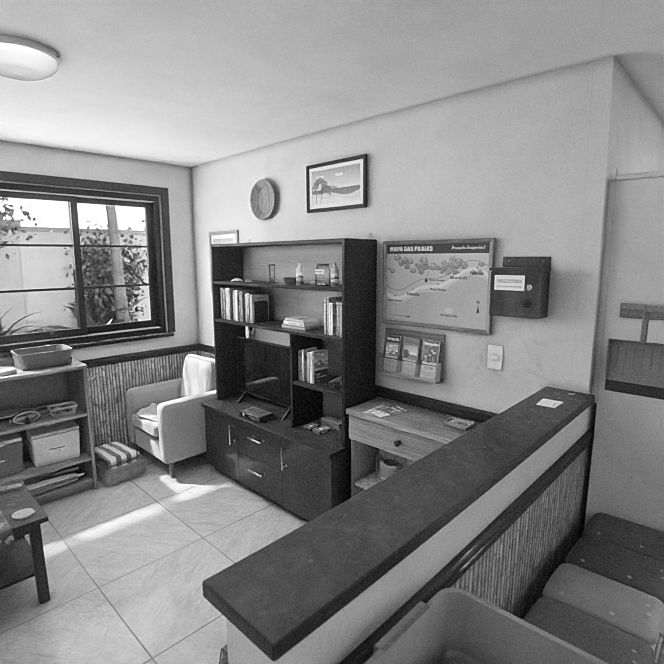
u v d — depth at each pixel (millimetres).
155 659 1849
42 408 3190
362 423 2519
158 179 3785
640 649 1263
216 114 2524
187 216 4009
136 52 1742
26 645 1901
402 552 928
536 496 1557
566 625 1356
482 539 1259
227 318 3392
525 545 1573
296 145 3047
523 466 1478
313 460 2657
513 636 857
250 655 796
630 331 1880
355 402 2656
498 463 1305
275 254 3274
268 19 1512
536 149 2007
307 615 745
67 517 2891
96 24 1522
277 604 770
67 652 1873
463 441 1465
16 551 2304
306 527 997
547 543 1767
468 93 2191
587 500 2072
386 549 919
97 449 3501
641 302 1841
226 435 3288
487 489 1209
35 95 2174
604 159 1830
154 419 3445
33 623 2023
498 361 2237
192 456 3818
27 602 2151
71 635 1962
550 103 1944
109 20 1498
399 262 2562
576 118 1881
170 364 4037
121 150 3328
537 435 1509
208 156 3564
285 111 2483
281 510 2993
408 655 838
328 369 3033
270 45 1702
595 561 1650
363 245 2560
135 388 3697
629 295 1868
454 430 2232
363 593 896
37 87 2073
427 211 2423
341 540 950
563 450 1794
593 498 2053
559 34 1602
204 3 1409
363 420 2512
